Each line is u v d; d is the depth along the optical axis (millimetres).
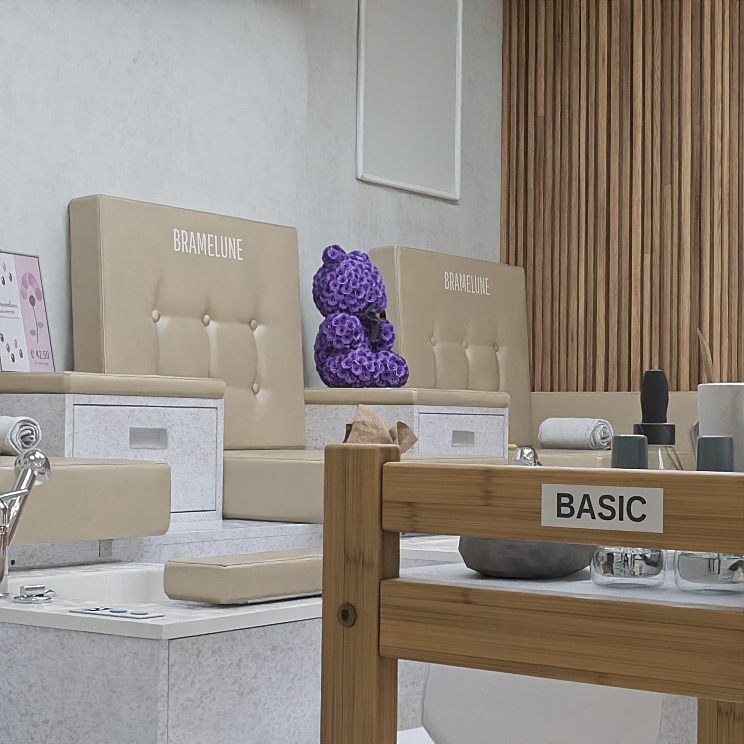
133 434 3297
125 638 2066
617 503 701
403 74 5040
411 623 771
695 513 677
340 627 797
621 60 5311
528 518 730
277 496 3425
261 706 2204
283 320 4234
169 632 2043
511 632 734
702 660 673
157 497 2920
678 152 5187
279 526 3311
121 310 3740
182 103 4105
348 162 4812
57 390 3132
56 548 2804
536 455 3681
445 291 4893
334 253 4364
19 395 3187
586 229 5363
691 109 5171
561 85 5424
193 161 4138
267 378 4167
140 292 3798
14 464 2439
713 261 5123
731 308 5082
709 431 798
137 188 3969
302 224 4510
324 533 806
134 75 3962
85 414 3163
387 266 4718
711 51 5142
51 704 2131
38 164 3702
